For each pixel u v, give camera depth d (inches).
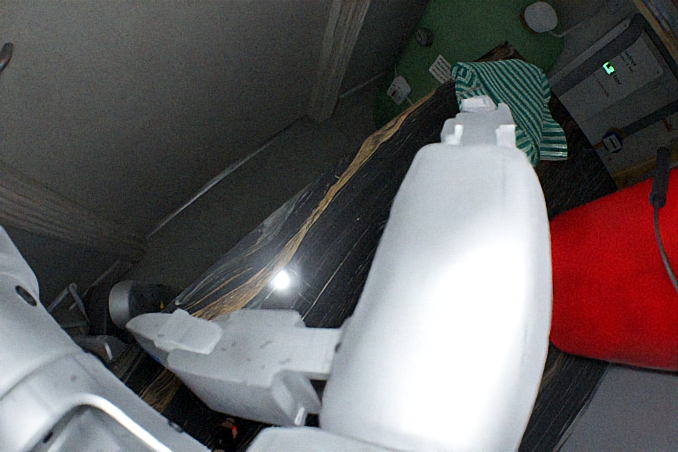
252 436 11.76
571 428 14.59
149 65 20.06
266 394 2.71
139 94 21.92
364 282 13.79
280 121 48.27
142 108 23.66
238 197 48.69
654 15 10.55
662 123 24.45
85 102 17.73
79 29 12.37
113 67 17.34
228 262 12.91
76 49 13.42
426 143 15.60
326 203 14.09
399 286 2.10
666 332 7.07
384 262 2.31
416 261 2.13
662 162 8.01
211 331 3.36
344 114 54.51
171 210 46.31
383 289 2.17
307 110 51.80
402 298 2.04
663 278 7.27
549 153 17.35
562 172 17.47
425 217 2.33
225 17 21.31
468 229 2.08
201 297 12.45
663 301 7.21
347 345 2.16
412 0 33.76
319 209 13.98
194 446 2.32
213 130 36.36
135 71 19.43
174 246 45.60
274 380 2.72
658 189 7.44
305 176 51.20
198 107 30.09
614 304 9.78
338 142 53.32
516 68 16.81
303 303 13.18
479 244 1.97
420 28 31.29
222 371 2.84
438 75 34.48
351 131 54.14
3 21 7.31
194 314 12.28
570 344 13.30
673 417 8.32
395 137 15.32
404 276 2.11
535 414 14.25
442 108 16.25
